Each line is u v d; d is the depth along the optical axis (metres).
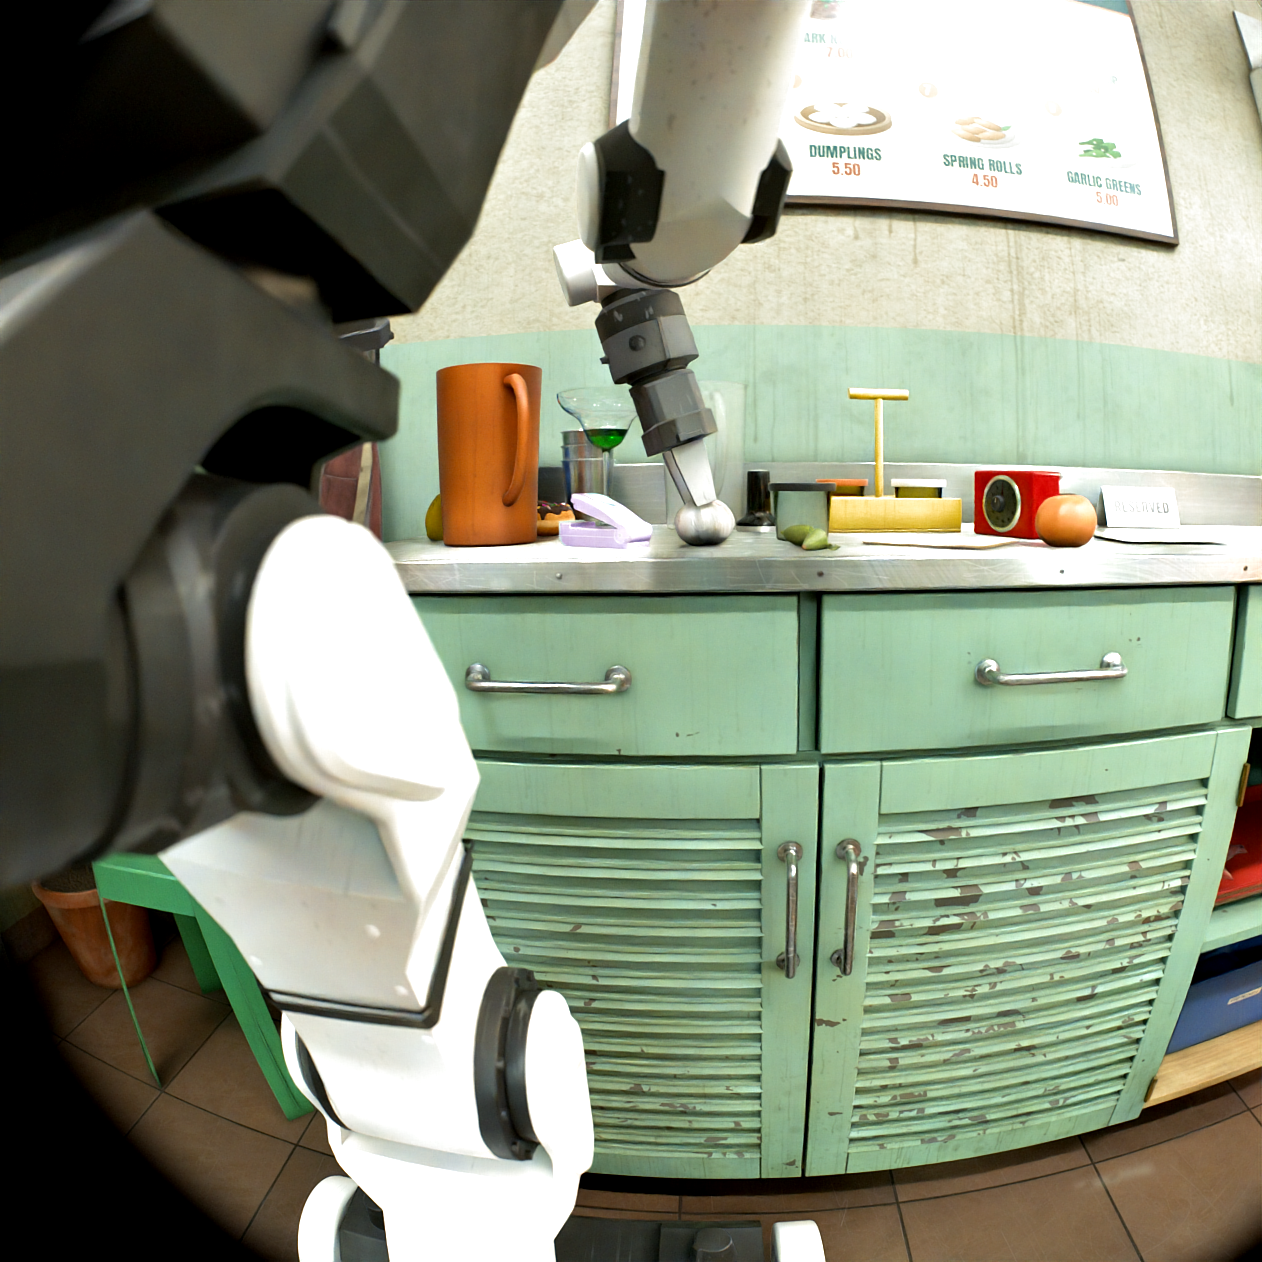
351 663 0.206
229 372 0.166
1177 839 0.711
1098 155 1.080
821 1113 0.727
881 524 0.927
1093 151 1.079
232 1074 0.845
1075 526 0.696
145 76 0.105
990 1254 0.629
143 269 0.121
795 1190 0.797
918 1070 0.724
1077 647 0.671
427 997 0.303
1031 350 1.134
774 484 0.788
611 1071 0.726
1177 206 1.109
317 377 0.218
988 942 0.703
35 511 0.095
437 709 0.279
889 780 0.680
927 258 1.116
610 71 1.068
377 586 0.227
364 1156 0.354
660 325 0.693
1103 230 1.096
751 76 0.340
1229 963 1.047
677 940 0.706
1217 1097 0.824
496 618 0.656
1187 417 1.150
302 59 0.143
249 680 0.175
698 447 0.730
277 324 0.188
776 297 1.119
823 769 0.679
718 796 0.678
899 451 1.148
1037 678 0.633
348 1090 0.323
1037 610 0.666
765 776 0.676
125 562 0.126
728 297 1.117
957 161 1.080
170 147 0.138
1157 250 1.118
